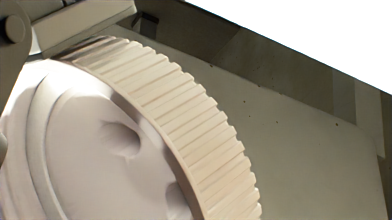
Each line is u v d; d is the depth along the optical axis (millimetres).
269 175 566
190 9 1335
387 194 862
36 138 191
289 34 281
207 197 147
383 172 882
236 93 596
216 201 149
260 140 581
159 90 152
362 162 629
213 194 148
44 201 198
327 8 269
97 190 194
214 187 149
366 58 288
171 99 152
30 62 145
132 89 149
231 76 604
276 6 270
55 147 191
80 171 193
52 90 182
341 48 284
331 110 1024
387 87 303
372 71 293
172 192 189
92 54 158
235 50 1356
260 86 616
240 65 1317
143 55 160
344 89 711
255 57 1277
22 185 196
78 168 193
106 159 192
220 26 1364
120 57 158
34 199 198
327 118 636
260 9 271
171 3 1326
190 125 151
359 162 627
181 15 1348
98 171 193
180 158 144
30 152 194
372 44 282
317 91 1071
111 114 183
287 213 555
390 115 907
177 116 150
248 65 1290
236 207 154
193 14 1345
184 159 145
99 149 191
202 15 1345
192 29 1374
